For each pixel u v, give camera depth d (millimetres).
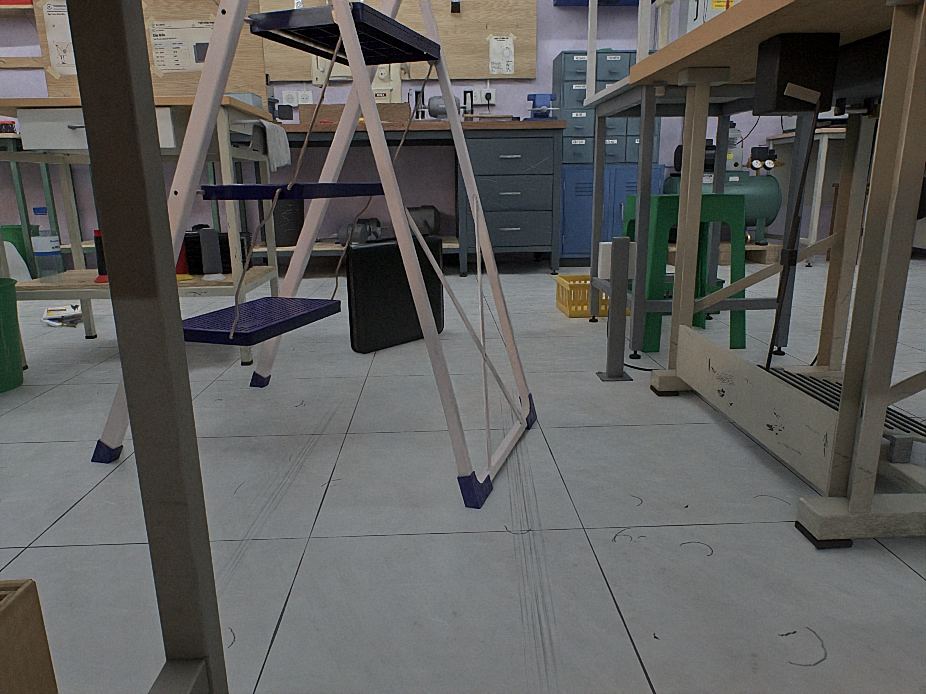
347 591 804
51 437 1320
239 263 1756
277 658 692
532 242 3463
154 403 403
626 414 1398
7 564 874
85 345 2093
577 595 789
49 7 1953
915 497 914
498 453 1150
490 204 3406
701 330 2164
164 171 3949
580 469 1134
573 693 638
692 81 1340
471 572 839
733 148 3739
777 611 754
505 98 3918
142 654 701
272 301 1415
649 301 1795
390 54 1207
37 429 1365
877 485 1058
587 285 2362
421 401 1502
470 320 2380
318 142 3885
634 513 982
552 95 3247
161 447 411
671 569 839
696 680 652
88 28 350
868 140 1384
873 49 1065
